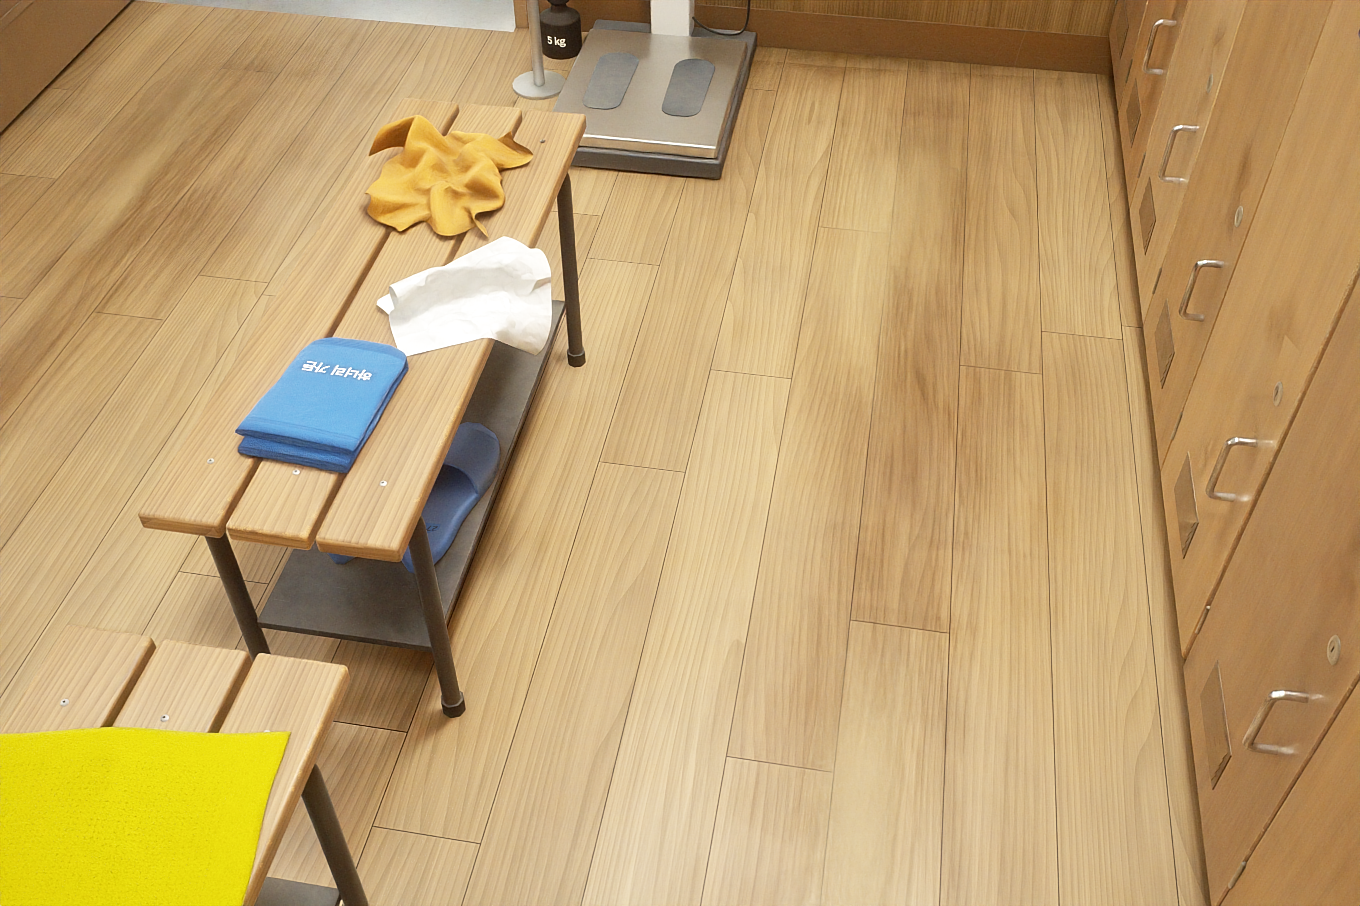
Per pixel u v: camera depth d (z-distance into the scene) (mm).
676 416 2162
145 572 1927
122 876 1124
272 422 1485
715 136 2638
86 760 1204
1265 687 1356
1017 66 2977
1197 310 1817
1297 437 1351
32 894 1112
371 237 1788
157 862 1133
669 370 2243
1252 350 1542
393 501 1438
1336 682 1172
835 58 3011
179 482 1460
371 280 1720
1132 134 2431
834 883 1578
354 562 1767
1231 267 1674
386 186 1852
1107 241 2505
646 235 2522
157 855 1137
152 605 1883
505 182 1882
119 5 3150
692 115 2693
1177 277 1958
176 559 1945
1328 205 1343
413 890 1574
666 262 2461
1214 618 1562
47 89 2920
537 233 1809
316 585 1739
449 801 1659
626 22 3043
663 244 2501
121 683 1269
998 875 1585
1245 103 1702
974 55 2977
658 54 2877
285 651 1825
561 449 2107
